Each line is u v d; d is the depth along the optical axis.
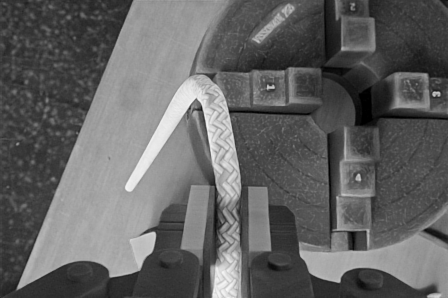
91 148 0.670
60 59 1.483
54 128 1.460
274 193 0.573
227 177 0.185
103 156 0.671
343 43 0.565
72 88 1.478
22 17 1.482
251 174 0.571
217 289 0.194
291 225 0.178
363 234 0.589
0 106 1.447
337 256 0.696
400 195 0.591
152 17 0.699
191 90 0.220
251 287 0.146
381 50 0.607
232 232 0.186
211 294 0.172
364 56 0.583
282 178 0.576
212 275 0.176
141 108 0.684
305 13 0.600
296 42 0.595
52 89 1.471
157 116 0.685
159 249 0.166
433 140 0.604
